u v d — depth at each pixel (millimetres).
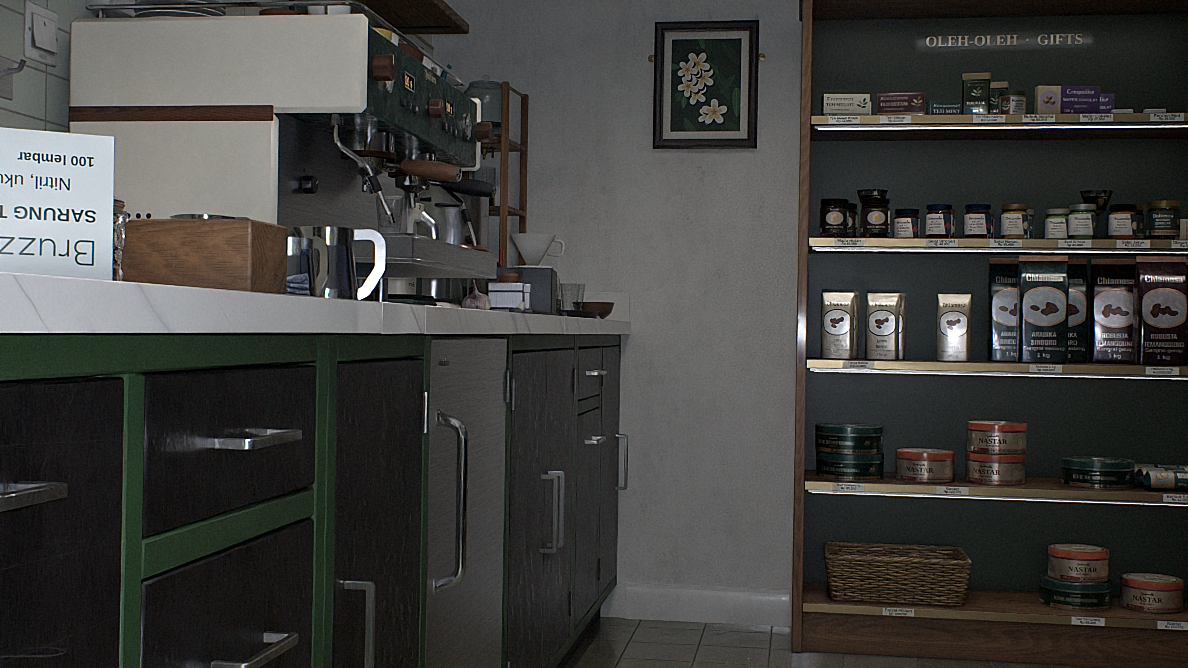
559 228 4250
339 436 1644
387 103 2190
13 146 1078
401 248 2135
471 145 2749
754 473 4158
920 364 3744
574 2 4244
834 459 3820
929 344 4062
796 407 3794
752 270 4160
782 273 4147
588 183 4237
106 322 1028
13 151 1078
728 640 3929
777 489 4148
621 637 3944
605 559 3957
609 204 4227
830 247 3800
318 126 2257
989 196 4037
